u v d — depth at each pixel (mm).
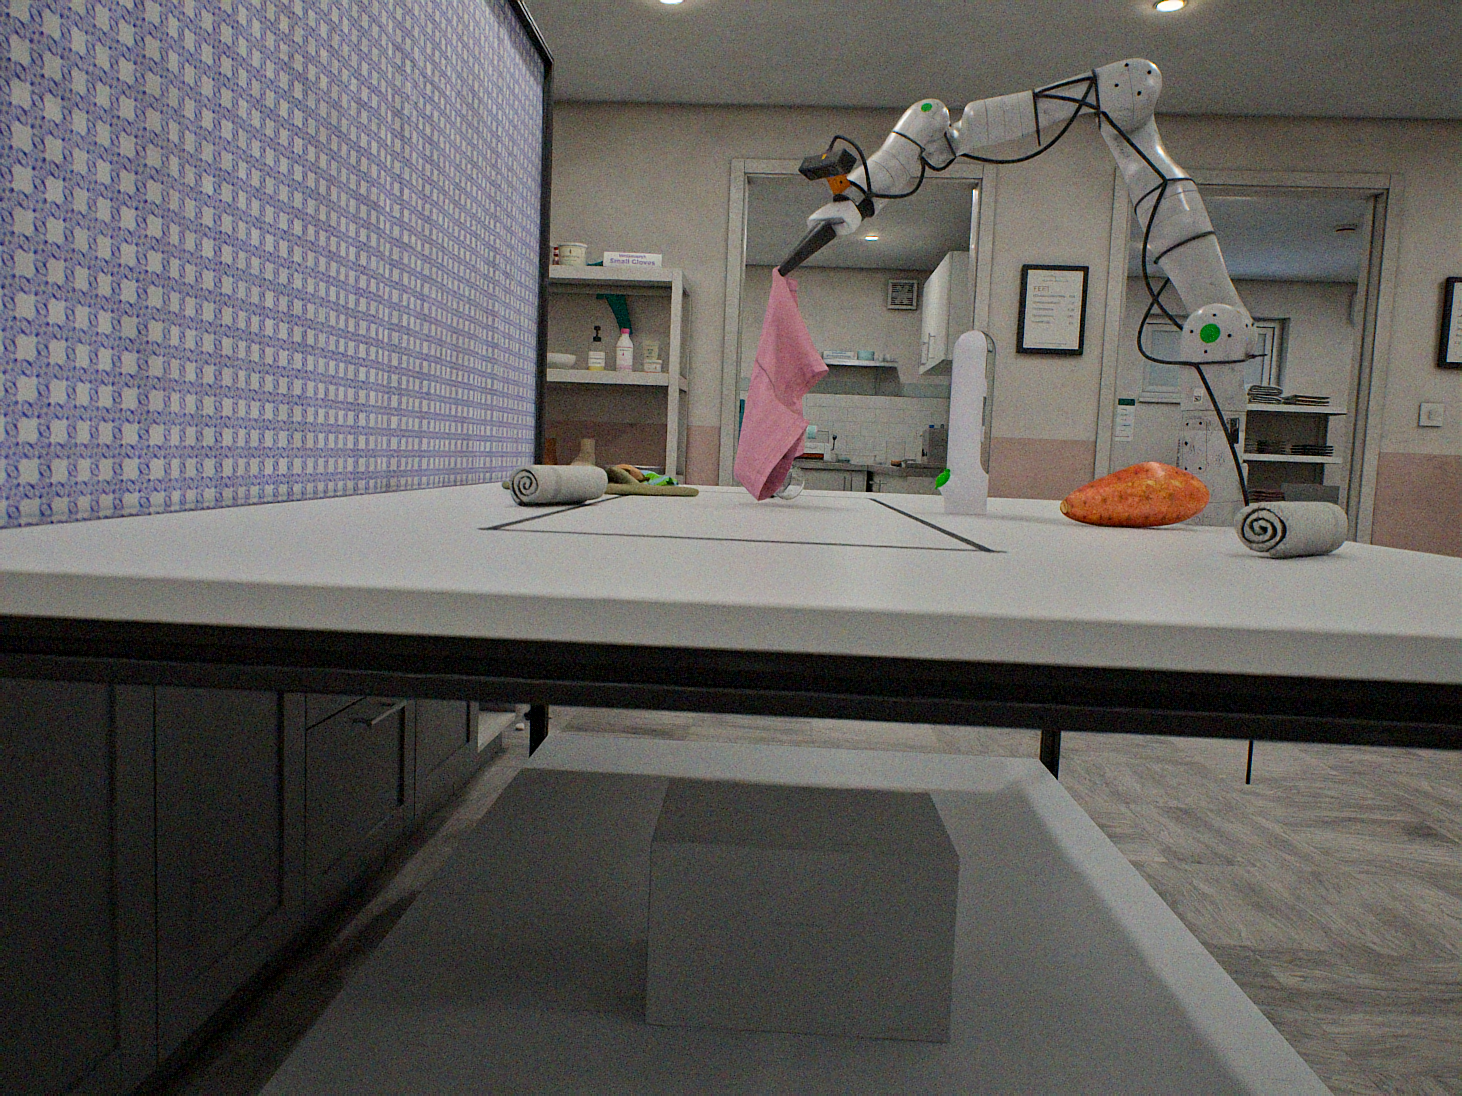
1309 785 3070
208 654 560
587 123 3956
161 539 719
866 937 1220
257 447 1128
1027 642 523
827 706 540
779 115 3910
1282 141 3806
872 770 2294
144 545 677
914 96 3745
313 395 1249
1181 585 690
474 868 1676
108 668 554
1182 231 1525
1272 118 3802
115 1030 1243
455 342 1800
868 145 3899
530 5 3105
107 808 1212
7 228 747
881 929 1218
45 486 794
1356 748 3515
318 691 551
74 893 1161
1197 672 531
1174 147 3831
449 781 2443
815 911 1220
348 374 1356
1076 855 1839
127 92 877
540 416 2411
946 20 3092
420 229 1599
